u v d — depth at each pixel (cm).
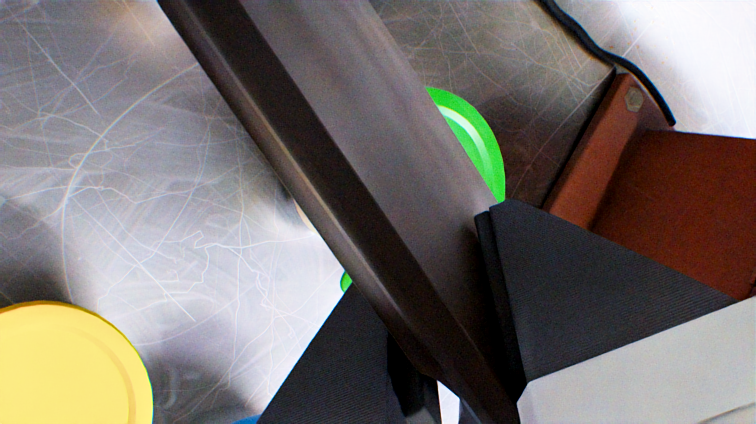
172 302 37.6
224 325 39.6
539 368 5.7
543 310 6.3
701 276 45.1
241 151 37.9
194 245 37.6
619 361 5.1
